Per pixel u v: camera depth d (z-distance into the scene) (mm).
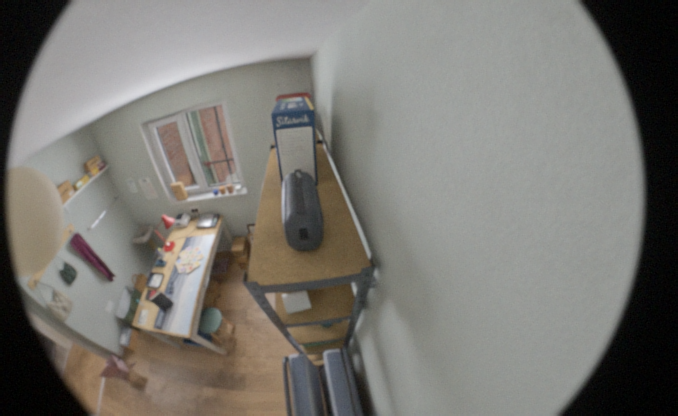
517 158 96
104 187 1447
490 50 90
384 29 238
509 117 96
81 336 638
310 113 542
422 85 195
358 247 460
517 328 84
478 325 129
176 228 1962
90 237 1141
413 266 272
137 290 1580
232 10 233
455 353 153
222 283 2154
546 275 70
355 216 610
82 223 1046
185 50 404
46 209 136
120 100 799
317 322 557
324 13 324
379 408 412
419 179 242
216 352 1432
